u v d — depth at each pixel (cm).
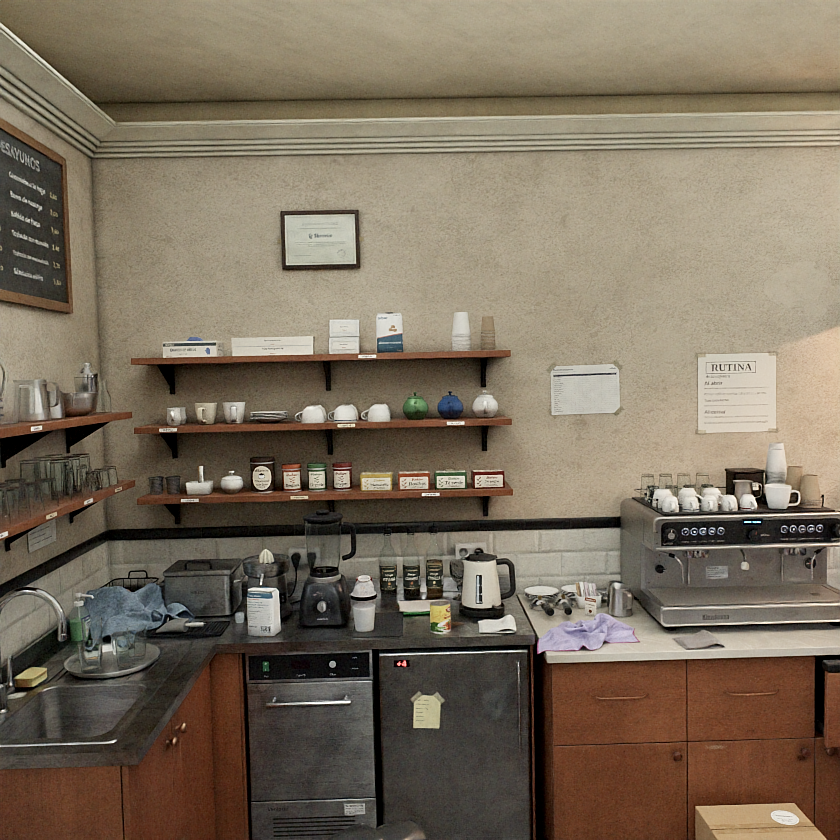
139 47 274.0
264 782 286.6
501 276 335.5
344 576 309.6
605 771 273.5
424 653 283.3
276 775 286.5
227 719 283.3
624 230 335.5
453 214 333.7
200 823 264.7
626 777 273.8
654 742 274.0
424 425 314.7
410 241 333.9
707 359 339.0
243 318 334.3
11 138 260.4
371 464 338.8
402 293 335.1
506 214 334.1
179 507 337.7
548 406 339.0
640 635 285.4
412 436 338.5
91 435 323.0
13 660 251.2
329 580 298.8
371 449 338.5
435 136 325.4
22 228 266.5
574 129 323.4
